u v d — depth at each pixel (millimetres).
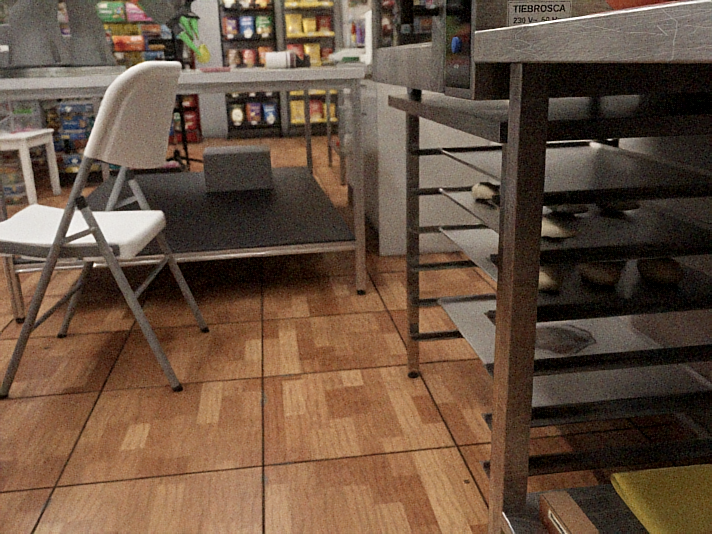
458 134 2975
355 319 2345
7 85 2161
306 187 3558
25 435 1663
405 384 1867
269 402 1790
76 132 4947
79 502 1400
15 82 2163
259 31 7695
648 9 485
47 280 1755
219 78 2264
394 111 2907
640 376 1351
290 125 8331
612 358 1207
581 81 930
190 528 1312
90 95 2221
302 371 1963
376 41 1632
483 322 1649
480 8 883
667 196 1100
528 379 965
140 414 1747
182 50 5471
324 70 2314
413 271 1743
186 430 1664
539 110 852
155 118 1766
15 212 4267
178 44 5450
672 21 457
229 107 7962
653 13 479
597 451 1262
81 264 2383
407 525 1303
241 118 7963
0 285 2827
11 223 1899
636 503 1022
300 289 2671
